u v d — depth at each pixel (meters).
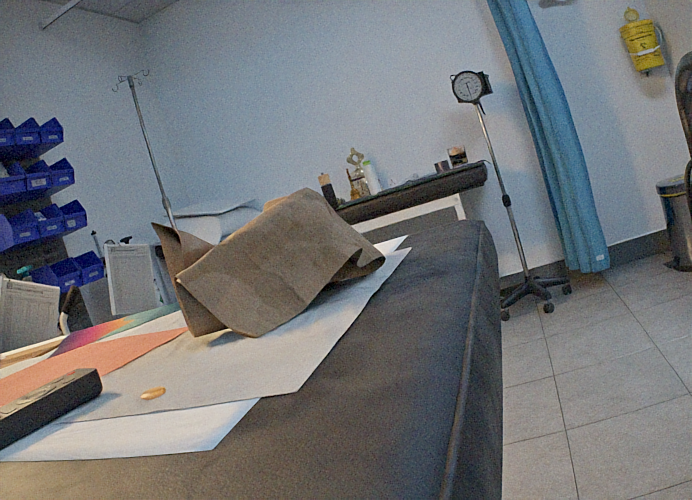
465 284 0.341
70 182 2.039
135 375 0.350
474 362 0.232
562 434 1.404
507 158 2.783
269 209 0.403
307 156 3.059
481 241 0.491
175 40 3.121
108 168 2.620
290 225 0.397
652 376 1.491
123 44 2.963
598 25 2.501
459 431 0.166
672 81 2.442
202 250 0.406
